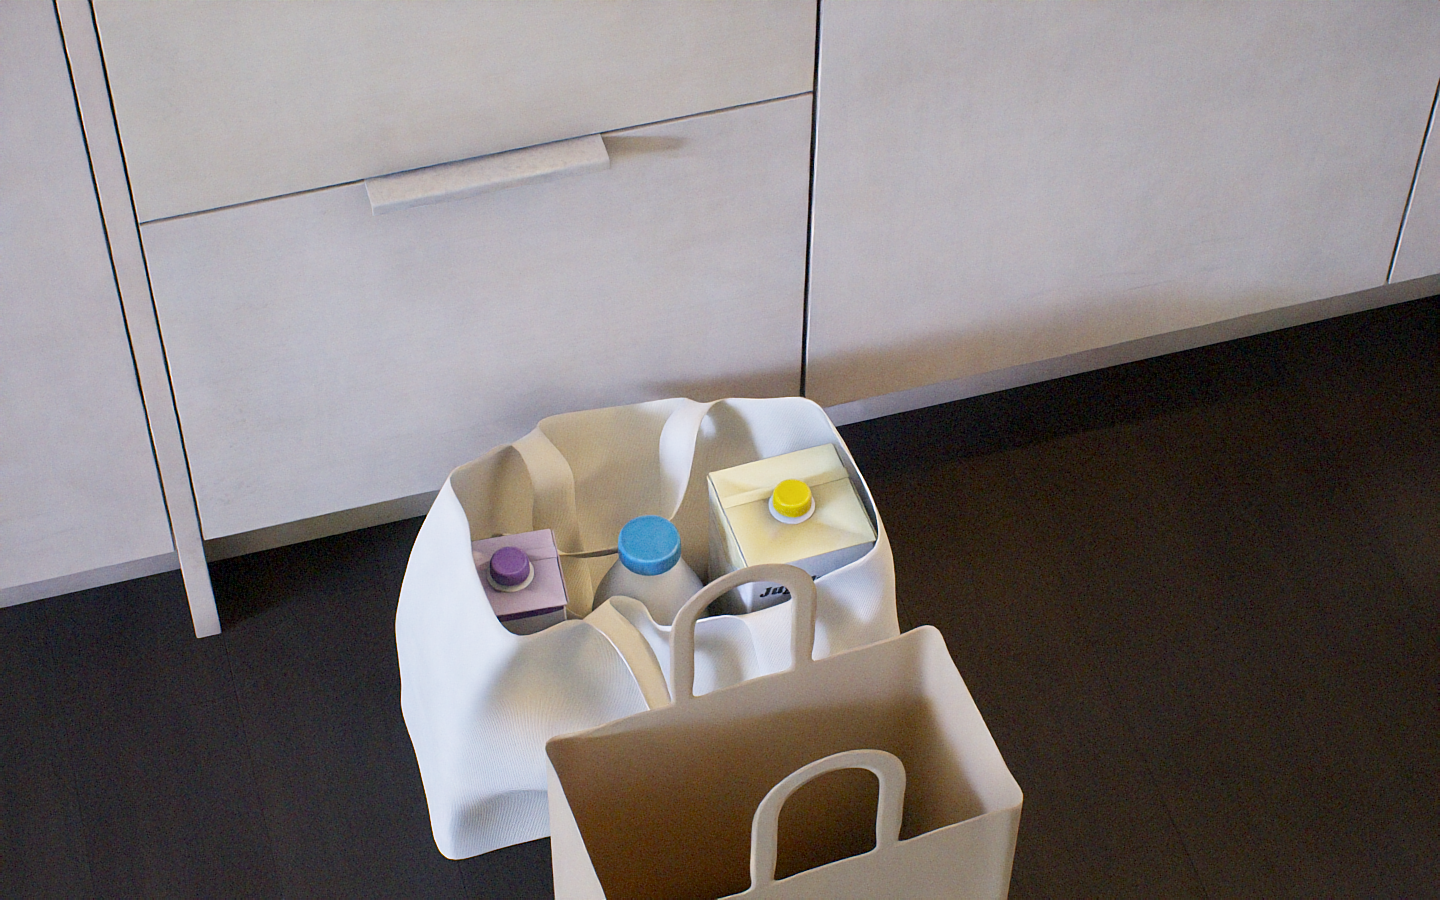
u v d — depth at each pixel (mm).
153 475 2037
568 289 2017
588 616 1952
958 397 2347
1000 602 2219
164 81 1772
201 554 2116
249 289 1927
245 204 1871
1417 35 2071
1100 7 1956
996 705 2158
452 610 1937
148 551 2097
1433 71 2105
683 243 2015
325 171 1867
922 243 2085
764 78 1918
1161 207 2132
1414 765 2128
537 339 2046
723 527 1989
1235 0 1989
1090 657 2187
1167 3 1972
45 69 1739
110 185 1823
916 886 1781
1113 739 2139
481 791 1991
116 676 2166
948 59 1952
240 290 1925
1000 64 1970
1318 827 2092
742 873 1980
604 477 2098
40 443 1980
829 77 1932
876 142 1992
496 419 2098
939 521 2269
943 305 2144
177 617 2201
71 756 2119
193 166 1831
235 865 2062
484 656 1904
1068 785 2113
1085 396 2354
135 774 2110
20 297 1873
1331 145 2135
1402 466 2310
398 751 2125
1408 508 2283
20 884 2050
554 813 1808
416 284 1969
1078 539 2259
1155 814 2098
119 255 1870
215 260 1898
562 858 1832
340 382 2021
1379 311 2418
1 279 1856
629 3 1834
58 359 1925
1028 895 2053
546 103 1878
